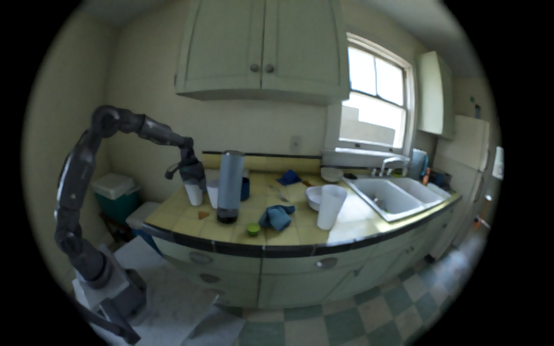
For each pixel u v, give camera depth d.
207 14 0.422
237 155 0.455
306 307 0.630
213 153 0.933
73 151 0.104
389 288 0.536
